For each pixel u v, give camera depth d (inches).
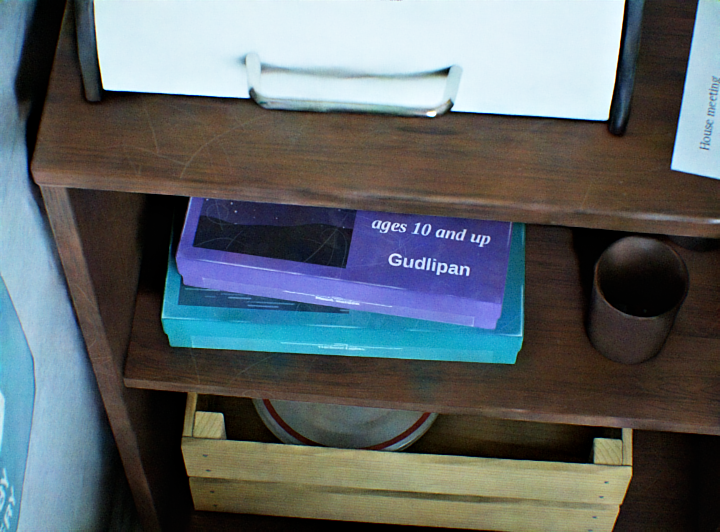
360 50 41.52
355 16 40.93
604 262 52.66
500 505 62.18
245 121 43.14
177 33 41.53
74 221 45.23
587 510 62.06
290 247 51.85
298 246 51.87
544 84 41.85
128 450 58.18
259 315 52.78
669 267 52.82
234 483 62.44
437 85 42.17
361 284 51.29
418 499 62.22
